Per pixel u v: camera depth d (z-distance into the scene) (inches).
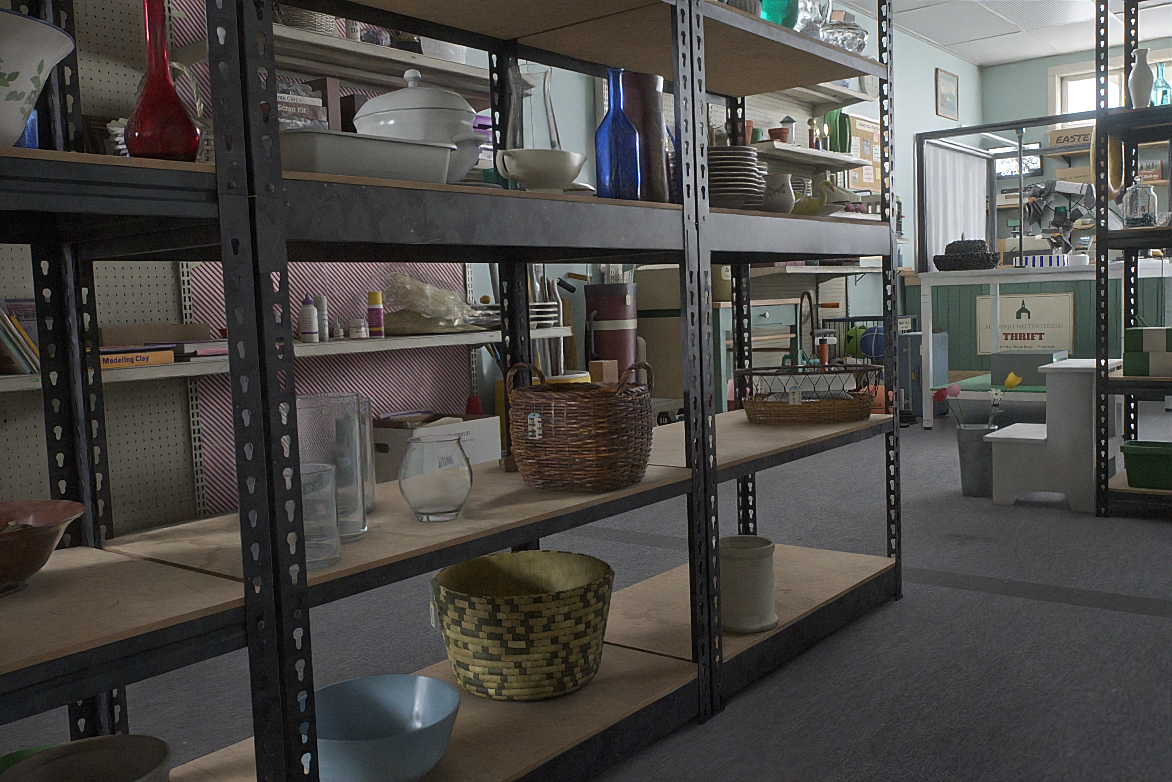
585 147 189.66
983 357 291.52
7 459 110.89
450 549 56.31
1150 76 133.69
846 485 167.95
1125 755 68.58
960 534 131.63
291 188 48.01
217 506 130.23
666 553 127.84
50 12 55.60
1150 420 231.00
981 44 323.33
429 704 63.25
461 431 131.39
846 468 184.08
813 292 257.26
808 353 255.74
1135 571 111.79
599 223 65.97
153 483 123.73
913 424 239.96
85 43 116.55
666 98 206.10
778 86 106.99
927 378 228.32
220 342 109.42
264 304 46.92
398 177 55.35
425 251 78.35
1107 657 86.57
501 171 62.68
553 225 62.49
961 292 293.72
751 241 80.91
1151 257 227.69
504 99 84.64
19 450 111.83
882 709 77.68
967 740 71.80
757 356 236.14
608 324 179.41
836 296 267.38
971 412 258.68
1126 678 81.84
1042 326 280.71
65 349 57.74
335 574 50.38
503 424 163.41
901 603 103.70
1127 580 108.56
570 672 71.20
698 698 76.09
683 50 72.93
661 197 79.82
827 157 228.21
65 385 57.78
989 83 356.59
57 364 57.42
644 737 70.83
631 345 181.20
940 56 326.74
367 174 53.81
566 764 64.35
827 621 92.54
